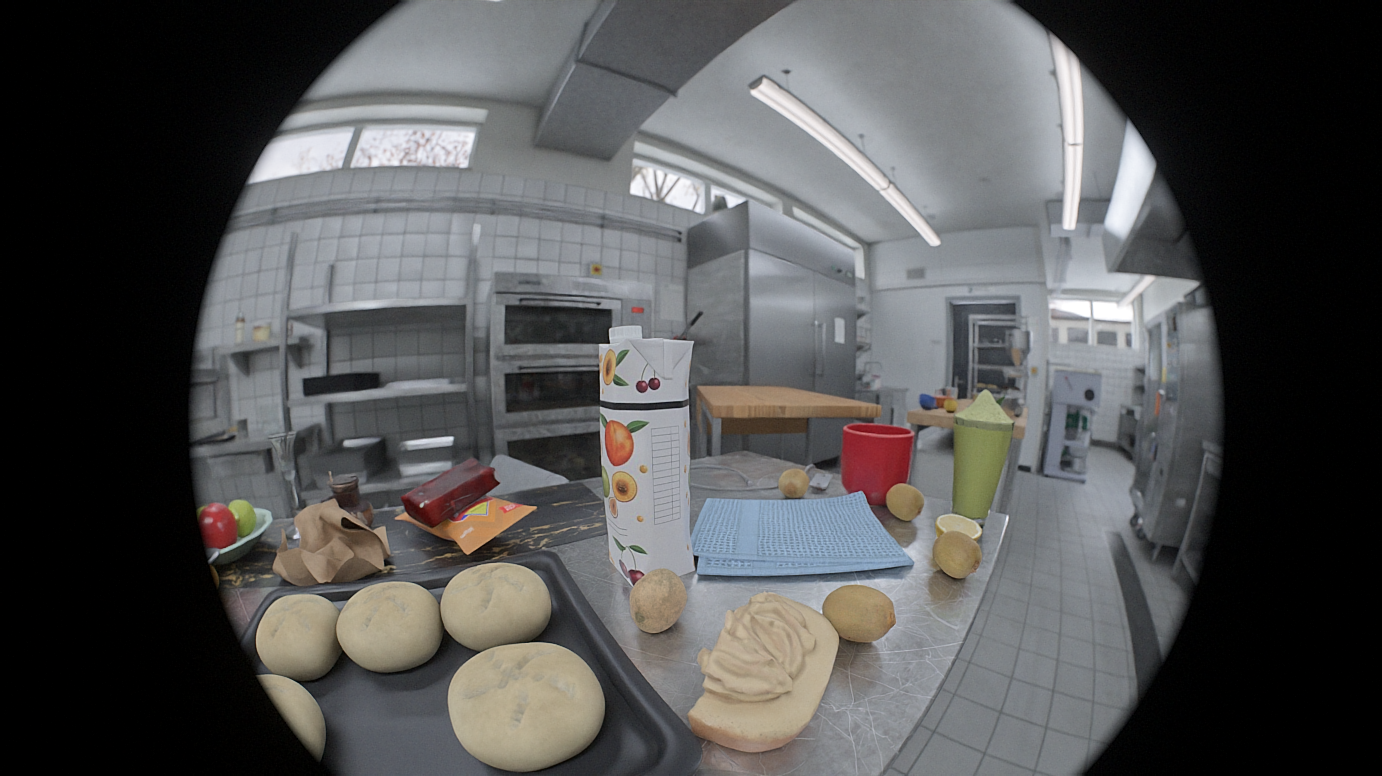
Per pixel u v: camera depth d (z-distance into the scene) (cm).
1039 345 289.0
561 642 21.1
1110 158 98.0
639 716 14.8
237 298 68.4
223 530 11.8
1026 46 60.2
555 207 194.1
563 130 166.4
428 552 30.1
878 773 10.5
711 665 15.2
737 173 290.1
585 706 13.3
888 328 455.7
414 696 12.4
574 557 34.1
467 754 10.1
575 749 11.4
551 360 160.0
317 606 12.5
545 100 164.2
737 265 223.4
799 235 243.2
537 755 10.1
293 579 15.5
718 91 174.1
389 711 10.4
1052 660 72.7
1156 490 99.4
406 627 14.8
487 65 113.9
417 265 150.3
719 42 102.7
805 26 107.0
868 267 462.7
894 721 13.7
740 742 12.6
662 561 30.0
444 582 24.1
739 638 16.7
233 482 75.6
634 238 238.4
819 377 275.2
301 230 92.3
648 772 10.6
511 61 117.5
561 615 24.1
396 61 75.9
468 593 19.1
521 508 37.9
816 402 100.4
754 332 223.4
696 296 262.1
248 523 17.0
